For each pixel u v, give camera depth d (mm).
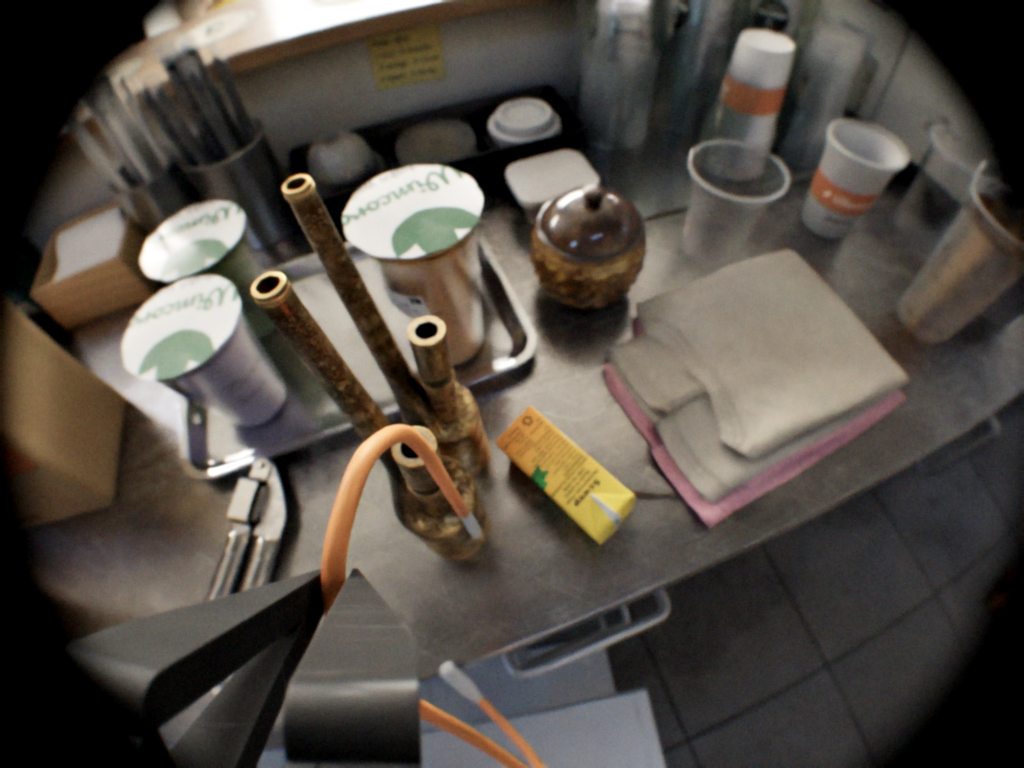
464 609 338
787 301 435
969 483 1242
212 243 369
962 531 1173
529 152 550
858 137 467
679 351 428
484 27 564
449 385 284
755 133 513
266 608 95
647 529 362
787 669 1044
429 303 347
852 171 436
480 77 620
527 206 497
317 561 358
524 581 346
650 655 1084
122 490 391
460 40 568
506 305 466
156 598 343
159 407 435
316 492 387
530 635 327
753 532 357
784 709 999
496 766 399
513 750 406
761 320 433
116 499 387
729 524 361
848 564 1158
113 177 417
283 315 147
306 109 571
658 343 435
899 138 557
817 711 990
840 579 1141
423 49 562
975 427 1332
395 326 469
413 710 61
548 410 418
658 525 363
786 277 443
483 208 560
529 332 438
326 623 88
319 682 63
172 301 338
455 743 410
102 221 489
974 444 550
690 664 1066
